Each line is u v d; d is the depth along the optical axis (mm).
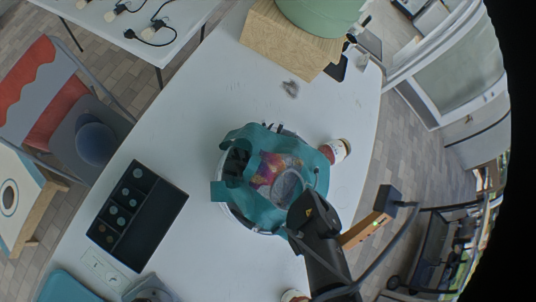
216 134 591
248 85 654
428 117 1530
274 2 585
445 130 1573
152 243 448
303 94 668
